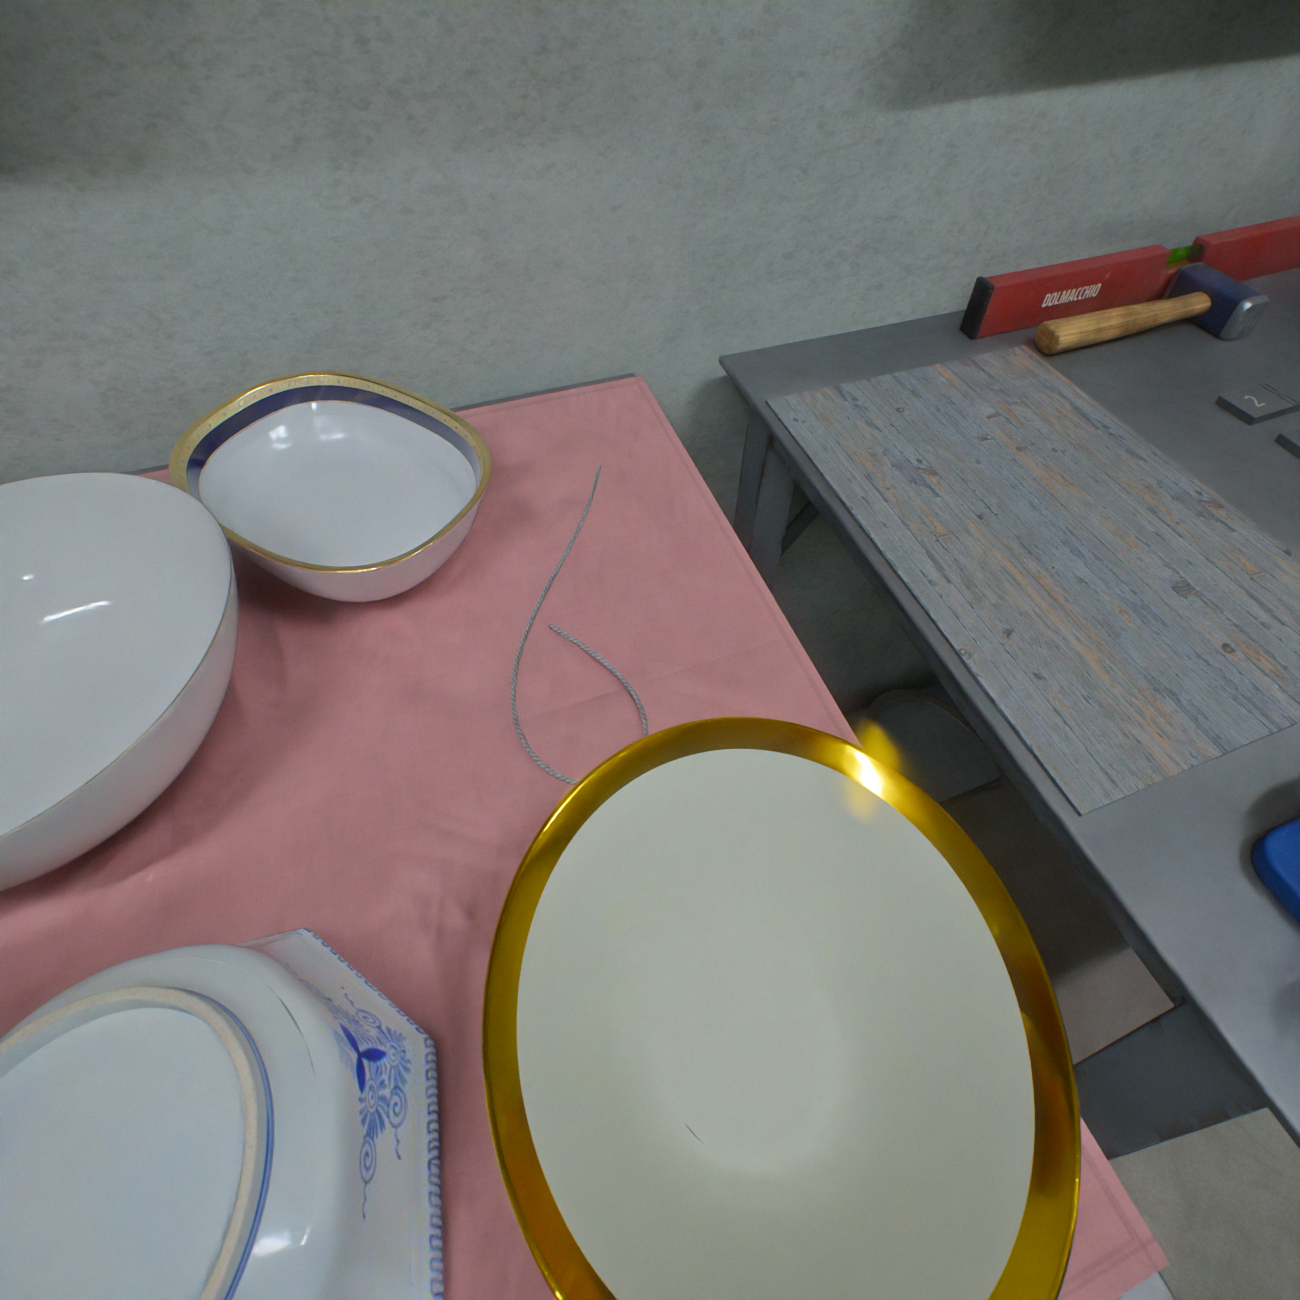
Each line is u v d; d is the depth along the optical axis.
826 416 0.669
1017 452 0.640
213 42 0.467
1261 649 0.499
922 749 1.254
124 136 0.481
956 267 0.803
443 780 0.421
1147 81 0.739
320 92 0.501
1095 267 0.772
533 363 0.692
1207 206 0.884
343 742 0.436
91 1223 0.229
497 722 0.448
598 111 0.571
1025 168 0.752
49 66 0.449
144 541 0.459
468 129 0.547
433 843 0.397
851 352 0.750
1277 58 0.781
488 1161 0.306
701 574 0.535
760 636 0.498
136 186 0.499
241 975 0.282
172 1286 0.219
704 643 0.492
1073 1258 0.291
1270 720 0.461
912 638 0.574
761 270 0.716
